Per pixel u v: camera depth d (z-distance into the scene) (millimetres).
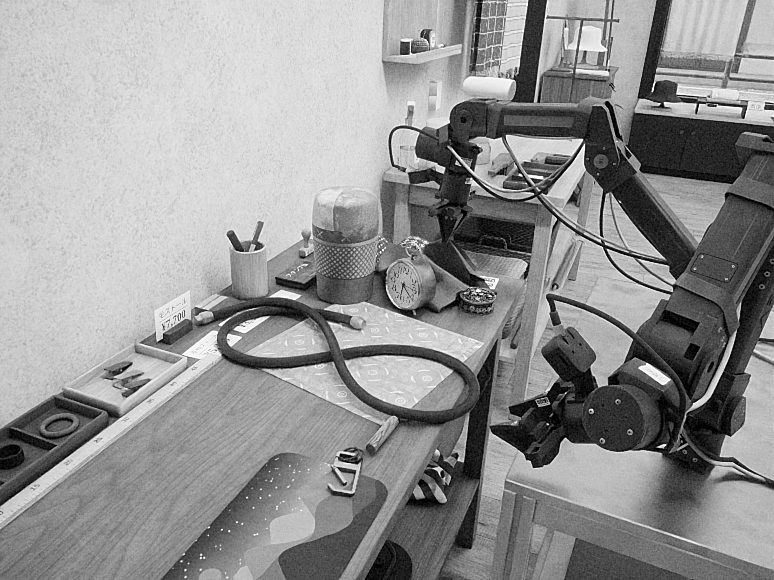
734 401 740
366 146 1877
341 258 1215
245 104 1293
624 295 1269
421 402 980
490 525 1758
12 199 857
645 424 593
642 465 813
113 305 1067
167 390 979
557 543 1516
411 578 1303
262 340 1131
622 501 754
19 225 875
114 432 885
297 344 1121
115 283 1061
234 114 1266
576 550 1370
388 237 2193
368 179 1938
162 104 1079
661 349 641
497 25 2367
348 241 1200
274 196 1464
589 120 1073
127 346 1055
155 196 1107
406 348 1093
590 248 3681
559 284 2594
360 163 1862
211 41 1161
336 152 1707
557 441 717
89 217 983
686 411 621
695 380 630
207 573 683
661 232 1086
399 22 1880
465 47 2570
